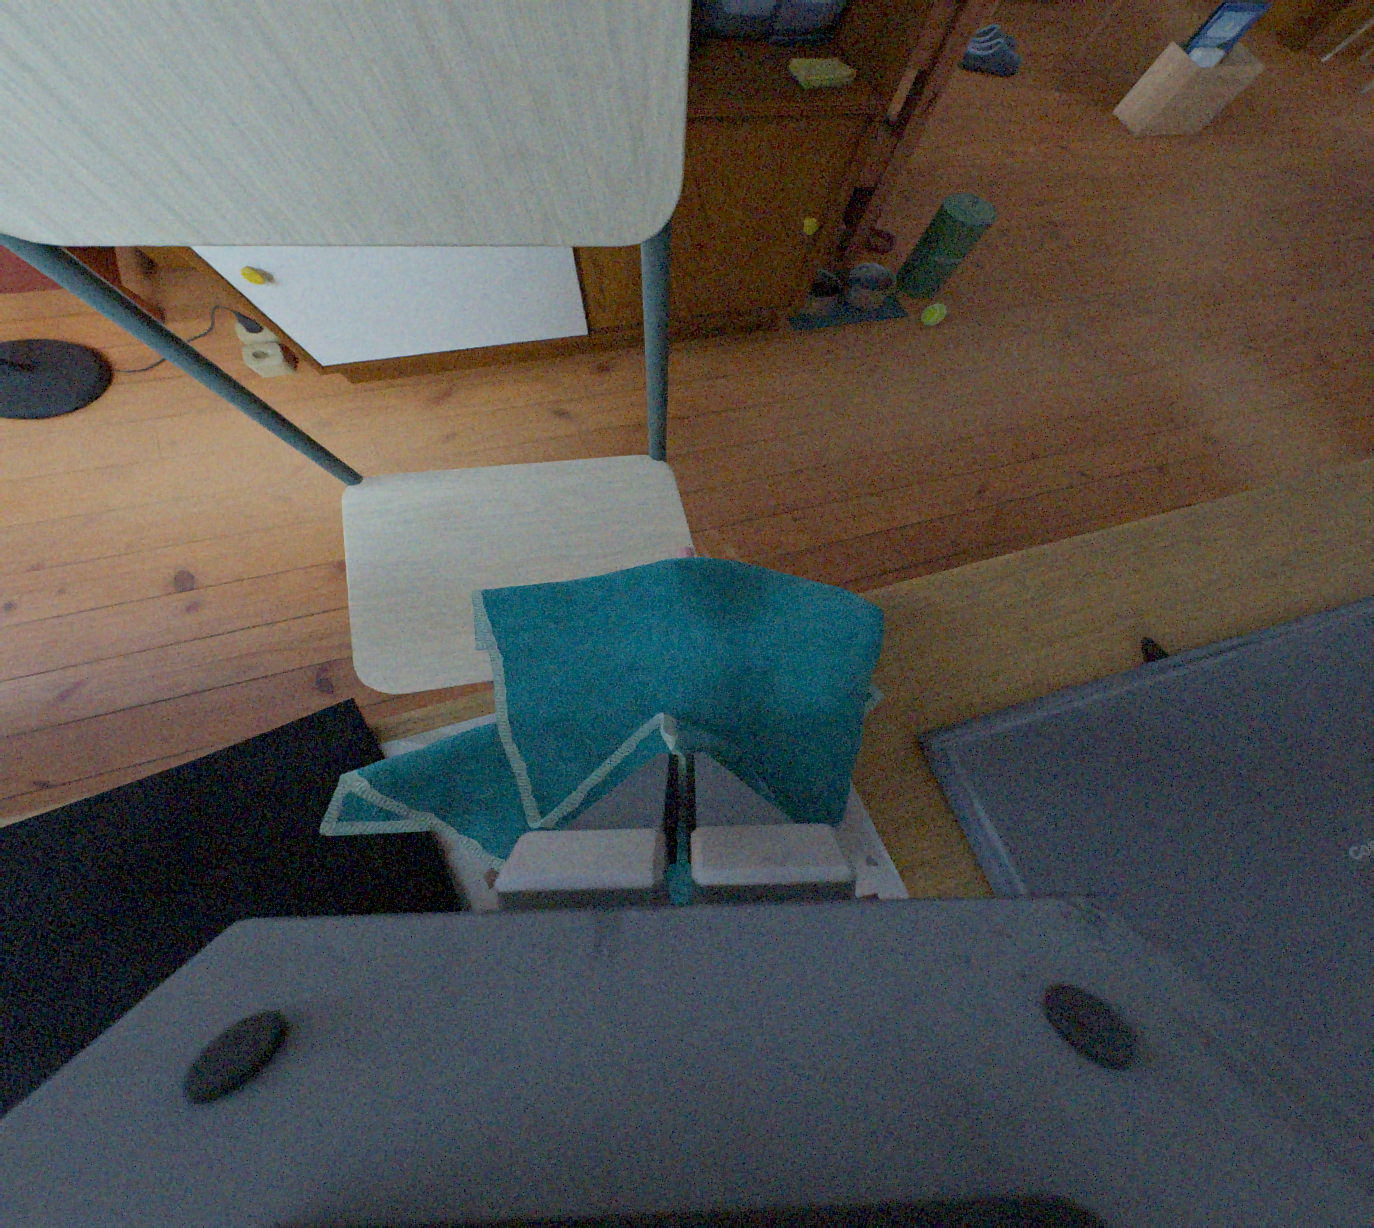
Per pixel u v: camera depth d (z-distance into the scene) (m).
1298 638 0.185
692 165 0.704
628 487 0.501
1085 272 1.407
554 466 0.497
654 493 0.503
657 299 0.309
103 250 0.903
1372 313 1.539
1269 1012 0.142
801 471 1.064
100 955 0.110
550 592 0.167
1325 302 1.523
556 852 0.062
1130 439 1.228
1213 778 0.163
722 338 1.148
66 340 0.928
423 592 0.440
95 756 0.734
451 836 0.141
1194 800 0.160
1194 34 1.479
